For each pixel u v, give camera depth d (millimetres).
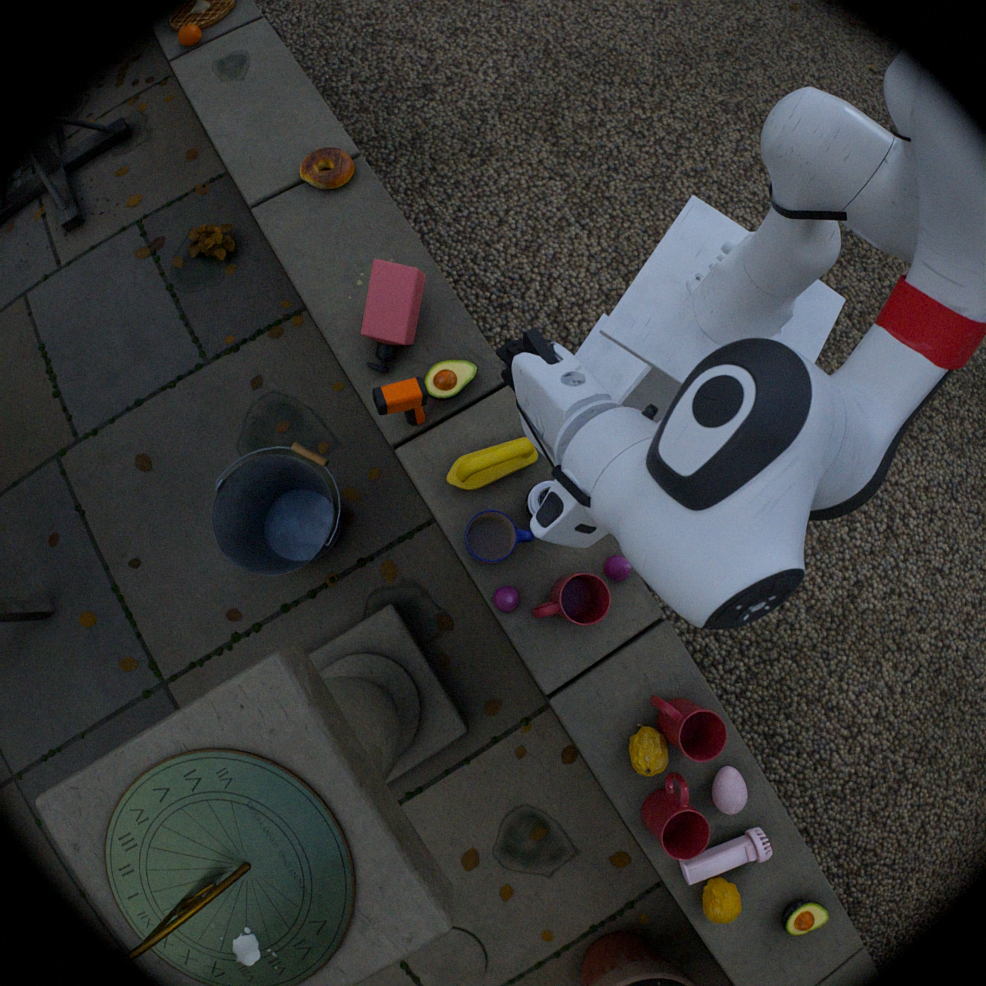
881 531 1461
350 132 1521
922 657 1412
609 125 1604
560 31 1661
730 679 1356
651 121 1622
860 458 323
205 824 485
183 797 487
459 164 1532
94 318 1462
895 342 328
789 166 536
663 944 1321
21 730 1259
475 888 1310
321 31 1584
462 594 1429
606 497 372
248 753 501
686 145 1618
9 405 1397
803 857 858
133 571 1362
